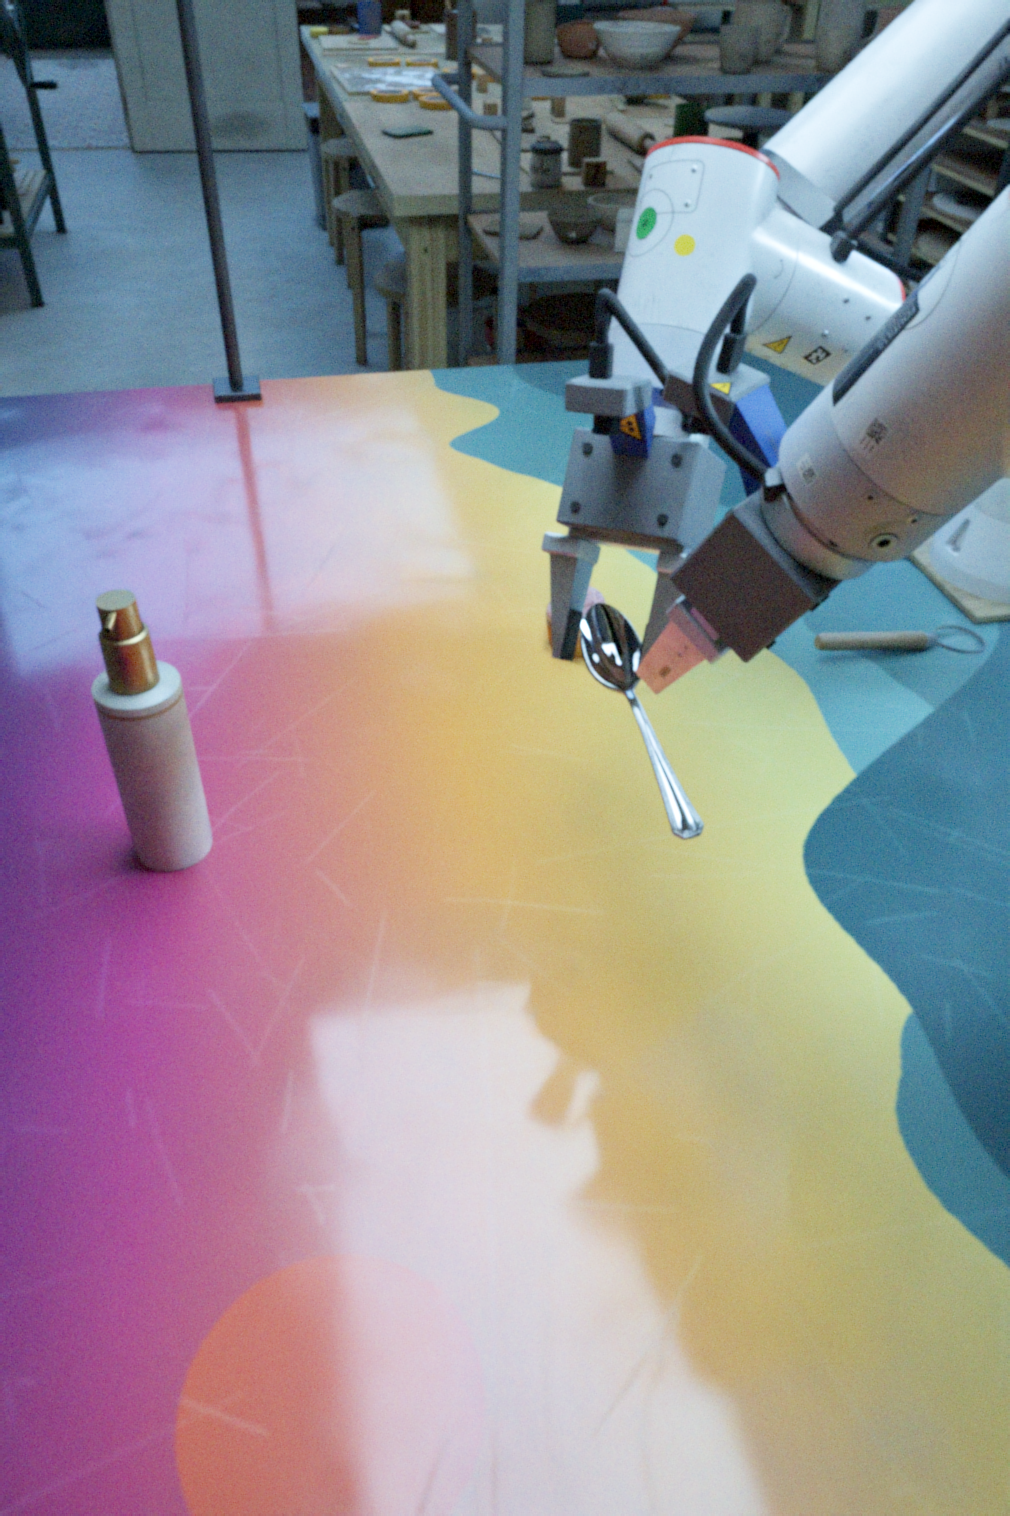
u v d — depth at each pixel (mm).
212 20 5751
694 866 799
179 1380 528
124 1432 510
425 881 782
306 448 1328
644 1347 543
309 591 1078
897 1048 681
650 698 954
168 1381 527
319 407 1423
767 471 497
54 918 749
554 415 1417
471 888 778
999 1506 494
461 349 2508
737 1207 600
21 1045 671
